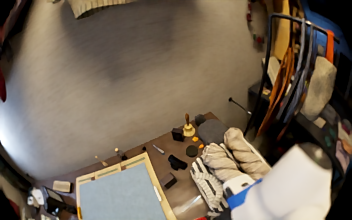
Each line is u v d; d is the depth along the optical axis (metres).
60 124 0.434
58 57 0.297
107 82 0.469
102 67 0.424
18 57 0.140
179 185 0.469
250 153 0.352
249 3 0.479
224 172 0.323
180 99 0.710
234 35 0.615
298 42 0.783
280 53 0.853
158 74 0.562
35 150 0.375
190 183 0.468
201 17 0.475
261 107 1.529
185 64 0.595
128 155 0.644
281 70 0.393
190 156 0.572
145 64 0.506
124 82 0.507
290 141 0.651
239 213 0.117
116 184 0.490
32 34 0.152
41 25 0.165
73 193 0.421
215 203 0.297
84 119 0.497
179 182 0.481
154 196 0.432
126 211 0.373
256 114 1.583
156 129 0.758
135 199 0.424
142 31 0.417
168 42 0.492
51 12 0.164
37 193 0.281
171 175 0.440
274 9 0.596
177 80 0.629
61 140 0.472
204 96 0.790
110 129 0.602
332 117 0.297
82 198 0.401
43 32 0.192
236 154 0.390
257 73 0.977
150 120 0.696
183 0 0.392
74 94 0.414
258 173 0.290
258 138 1.553
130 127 0.658
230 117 1.146
